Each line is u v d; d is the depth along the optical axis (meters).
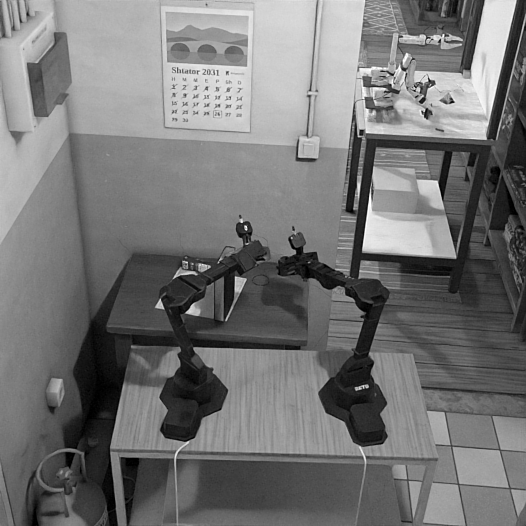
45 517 2.559
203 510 2.656
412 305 4.053
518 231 4.055
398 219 4.307
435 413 3.415
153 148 2.798
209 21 2.519
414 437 2.361
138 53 2.602
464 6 7.692
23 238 2.371
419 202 4.469
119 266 3.108
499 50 3.675
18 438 2.449
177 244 3.027
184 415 2.334
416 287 4.178
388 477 2.925
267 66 2.592
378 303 2.208
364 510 2.676
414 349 3.765
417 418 2.427
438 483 3.098
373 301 2.212
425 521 2.947
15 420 2.409
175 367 2.587
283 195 2.866
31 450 2.588
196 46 2.568
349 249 4.466
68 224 2.849
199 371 2.359
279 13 2.491
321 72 2.591
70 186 2.842
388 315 3.979
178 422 2.310
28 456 2.561
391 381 2.561
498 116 3.554
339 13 2.478
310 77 2.603
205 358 2.628
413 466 3.165
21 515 2.532
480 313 4.015
